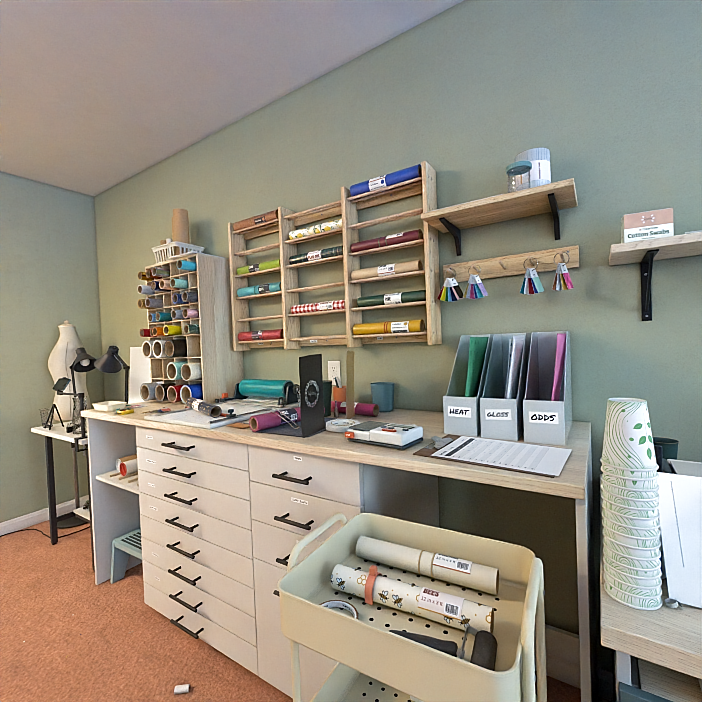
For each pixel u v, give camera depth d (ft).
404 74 5.068
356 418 4.743
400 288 5.222
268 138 6.467
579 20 3.974
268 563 4.062
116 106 6.341
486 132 4.525
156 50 5.190
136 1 4.451
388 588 2.343
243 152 6.815
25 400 8.685
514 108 4.348
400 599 2.284
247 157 6.764
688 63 3.523
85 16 4.622
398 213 5.194
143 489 5.404
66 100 6.141
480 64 4.532
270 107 6.414
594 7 3.899
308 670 3.796
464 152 4.676
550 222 4.193
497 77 4.434
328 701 2.653
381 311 5.398
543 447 3.168
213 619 4.622
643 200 3.742
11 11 4.516
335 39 5.124
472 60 4.581
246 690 4.311
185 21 4.749
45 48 5.081
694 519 2.196
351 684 2.904
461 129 4.685
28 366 8.745
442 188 4.844
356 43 5.207
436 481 4.919
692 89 3.515
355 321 5.416
